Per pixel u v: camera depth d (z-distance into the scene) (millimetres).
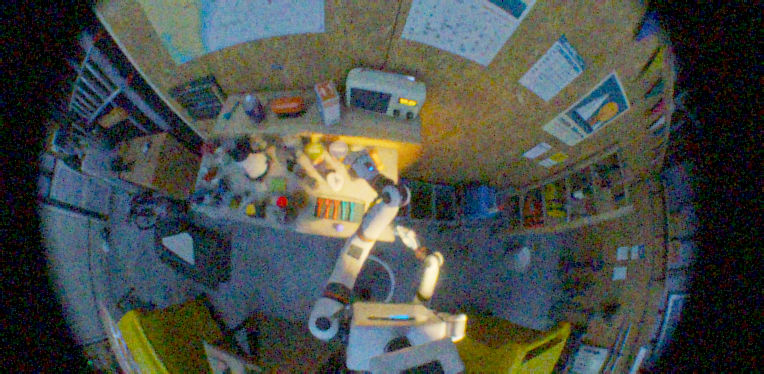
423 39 432
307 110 661
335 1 320
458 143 1013
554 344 520
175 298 1226
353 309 560
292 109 599
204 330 956
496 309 1775
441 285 1801
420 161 1310
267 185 984
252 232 1698
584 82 296
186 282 1358
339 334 457
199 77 482
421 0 301
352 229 988
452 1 280
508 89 540
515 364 476
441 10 319
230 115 615
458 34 384
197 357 602
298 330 1353
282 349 959
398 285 1758
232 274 1541
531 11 199
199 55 370
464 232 1977
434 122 856
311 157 944
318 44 471
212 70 474
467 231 1985
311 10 340
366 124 673
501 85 534
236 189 950
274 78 604
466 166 1306
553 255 2077
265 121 630
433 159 1257
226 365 586
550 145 800
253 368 638
